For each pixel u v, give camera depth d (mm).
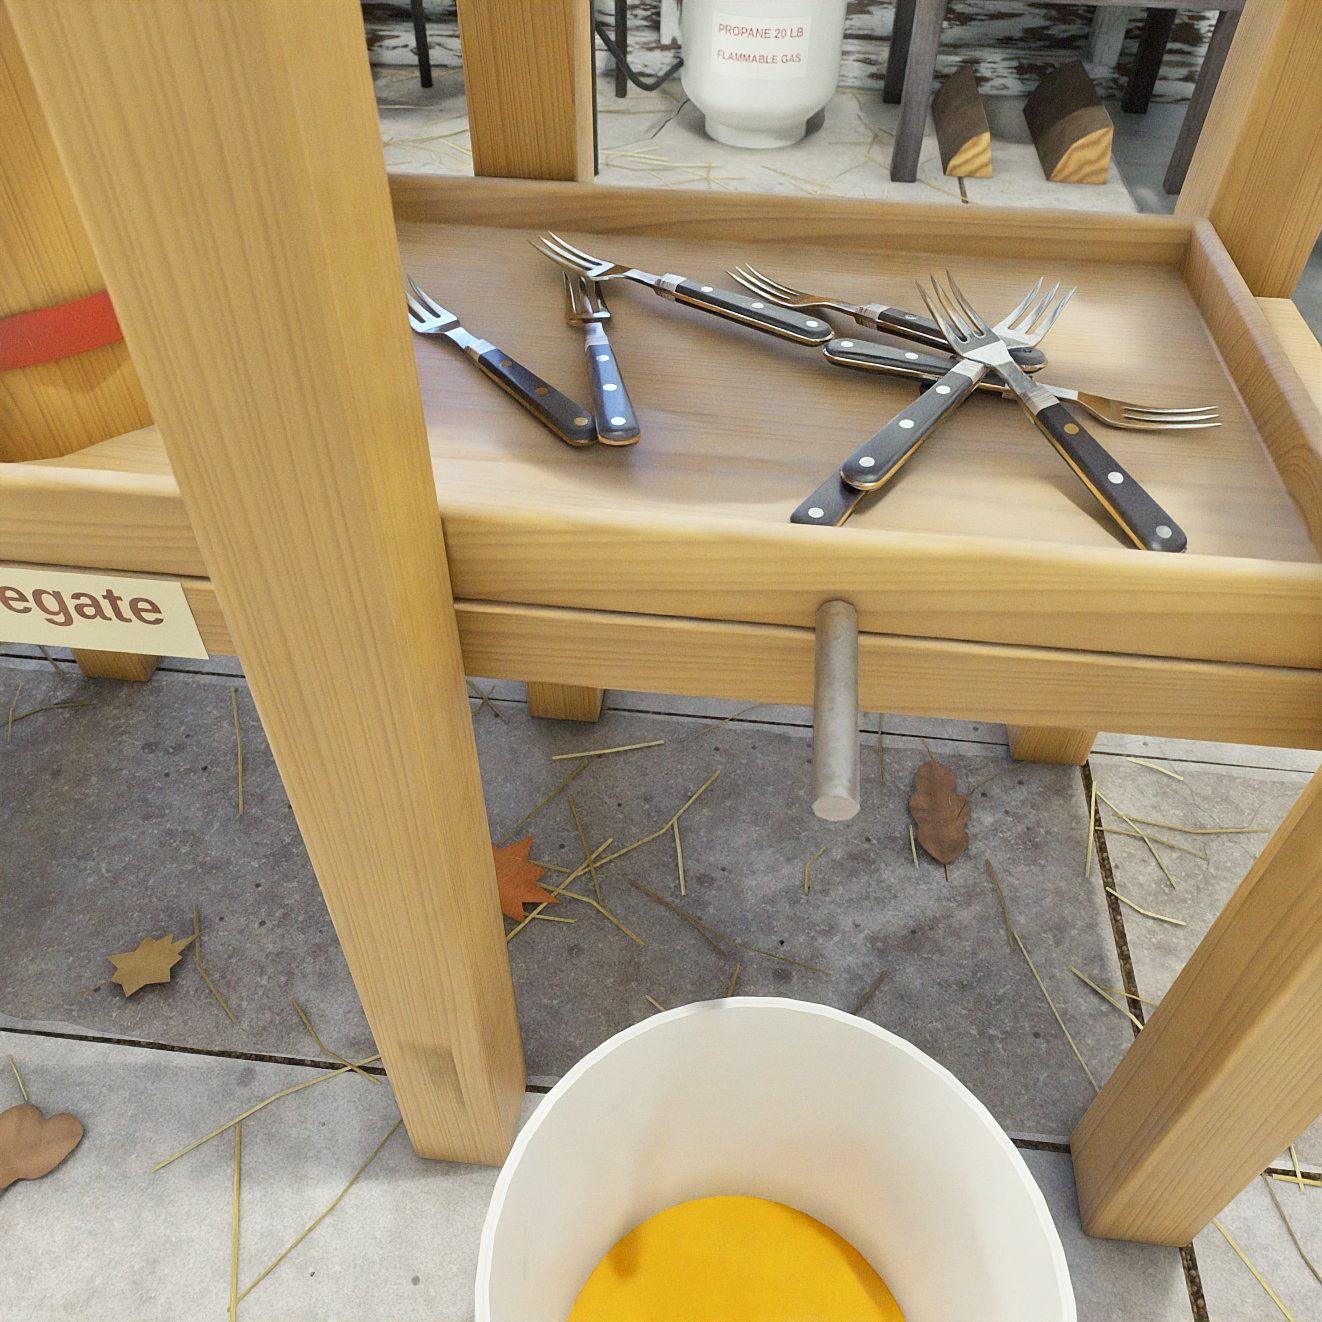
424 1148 784
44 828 1001
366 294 357
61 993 888
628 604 497
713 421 576
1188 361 626
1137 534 499
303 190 306
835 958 919
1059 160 2038
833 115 2292
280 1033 866
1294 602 456
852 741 432
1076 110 2087
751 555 470
